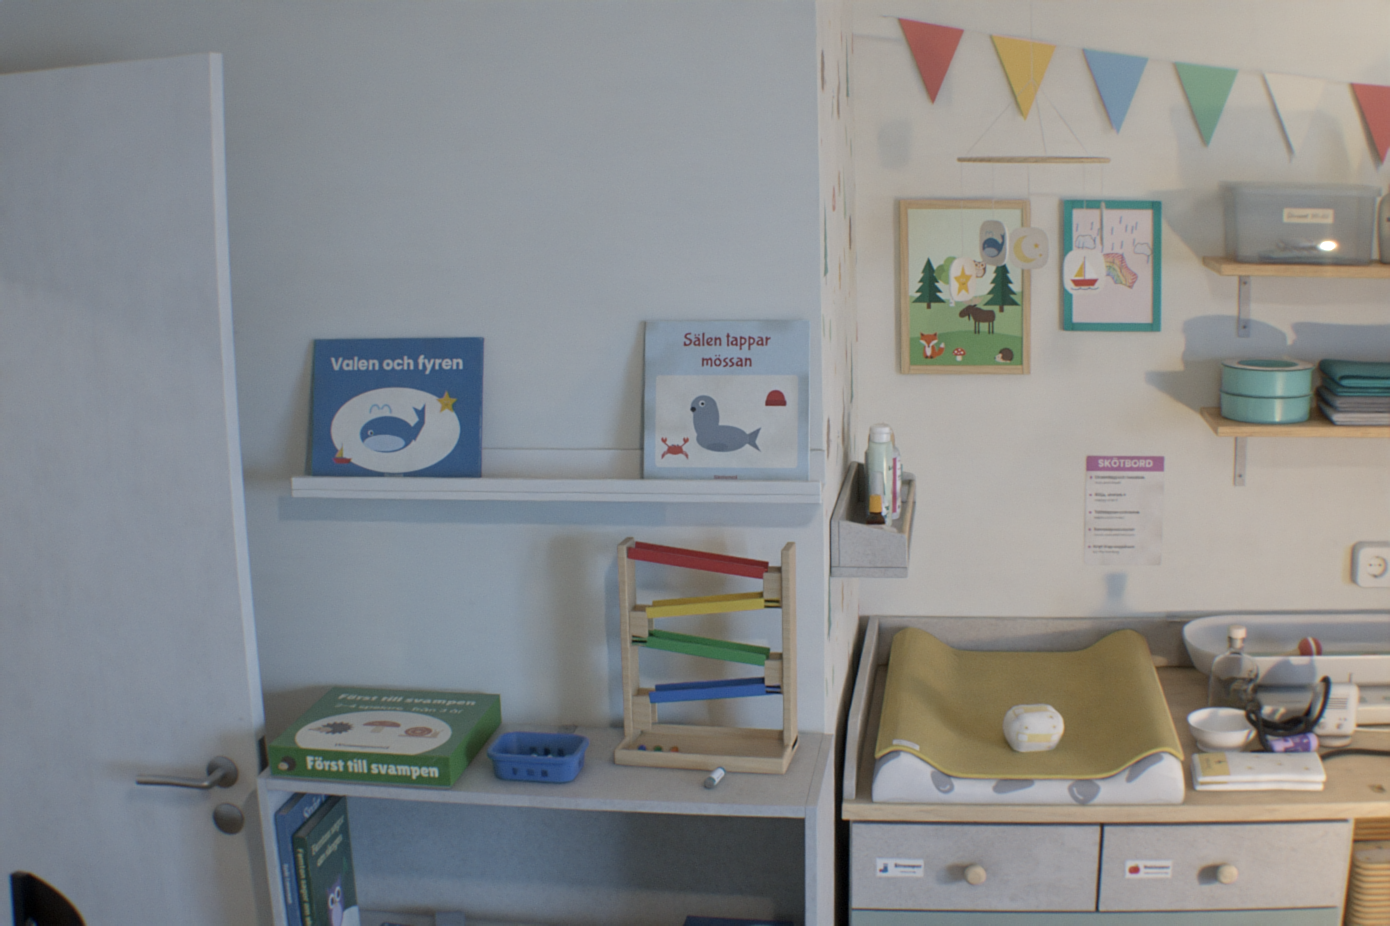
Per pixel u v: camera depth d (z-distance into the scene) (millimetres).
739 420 2359
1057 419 3129
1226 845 2508
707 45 2305
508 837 2544
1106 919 2557
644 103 2333
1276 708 2797
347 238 2429
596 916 2549
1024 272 3073
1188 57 2969
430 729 2353
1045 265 3079
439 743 2296
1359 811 2453
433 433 2423
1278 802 2480
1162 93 2989
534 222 2386
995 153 3054
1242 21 2941
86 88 2230
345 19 2369
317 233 2435
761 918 2510
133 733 2406
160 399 2298
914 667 2954
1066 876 2553
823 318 2394
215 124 2224
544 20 2330
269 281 2459
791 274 2348
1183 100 2985
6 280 2302
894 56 3047
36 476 2351
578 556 2468
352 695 2501
